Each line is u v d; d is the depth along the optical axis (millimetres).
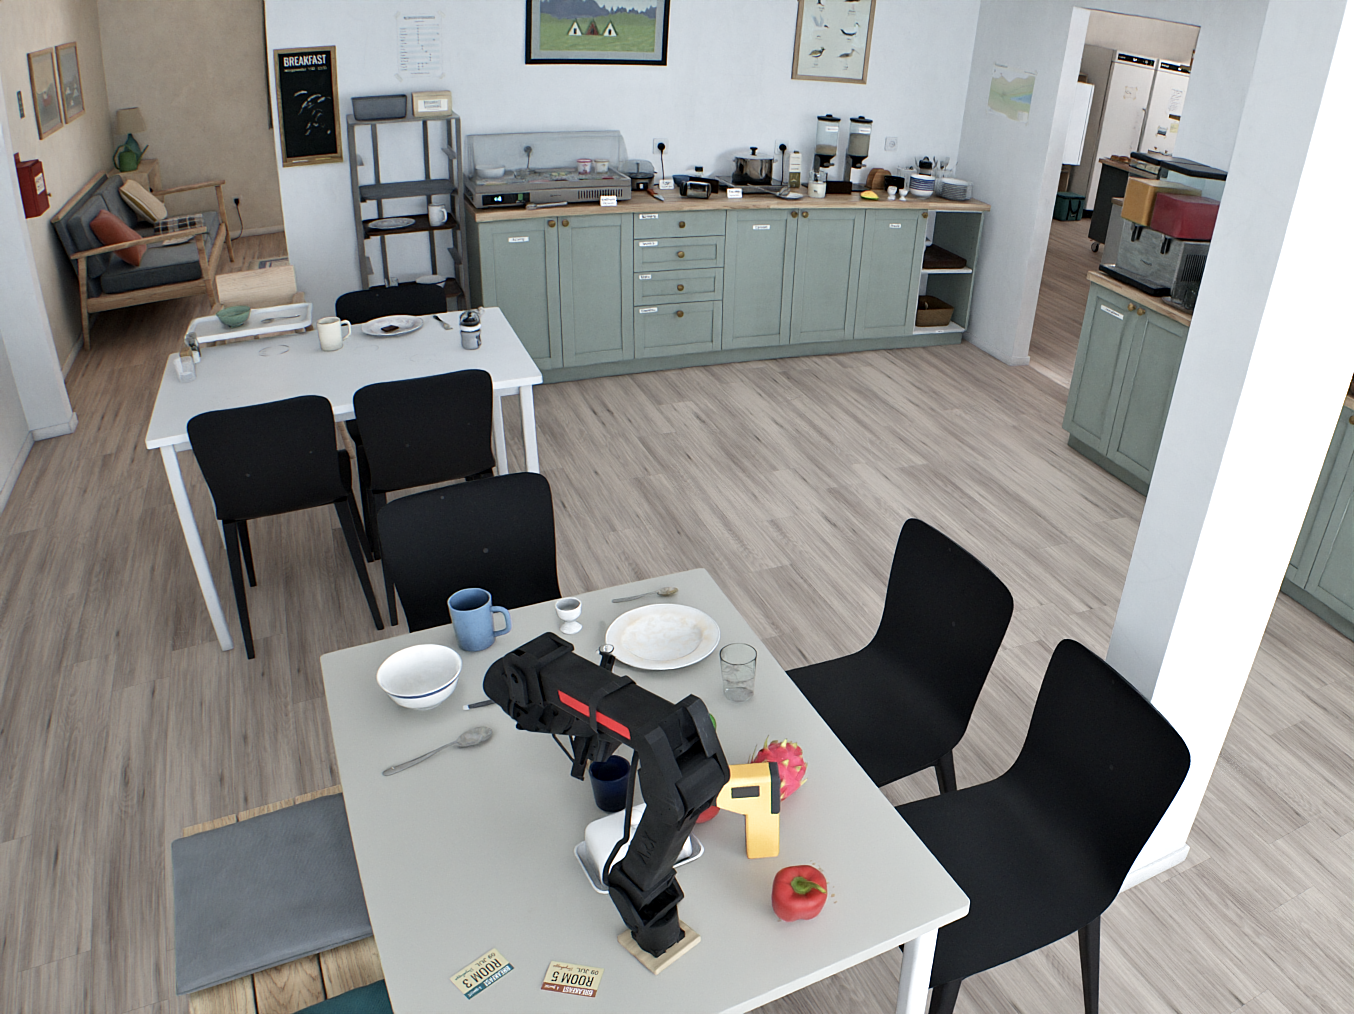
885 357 5546
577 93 4192
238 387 2444
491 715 1572
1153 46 10396
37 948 1660
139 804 2060
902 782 2715
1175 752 1762
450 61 3745
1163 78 9967
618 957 1248
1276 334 1643
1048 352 6126
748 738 1650
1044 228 5337
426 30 3596
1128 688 1855
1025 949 1763
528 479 2141
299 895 1471
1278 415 1780
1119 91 9756
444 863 1305
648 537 3527
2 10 2916
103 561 2804
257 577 2908
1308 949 2458
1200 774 2428
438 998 1132
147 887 1881
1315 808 2925
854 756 2116
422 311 3206
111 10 4712
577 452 3994
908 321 5572
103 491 3152
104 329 4490
